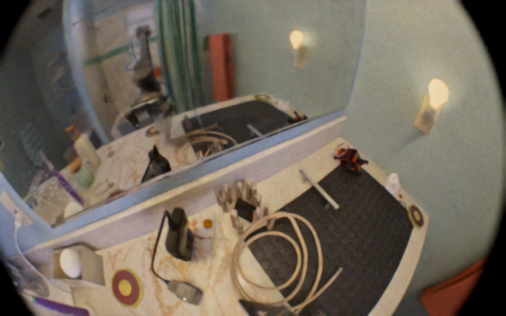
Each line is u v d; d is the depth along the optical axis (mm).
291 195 389
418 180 294
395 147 366
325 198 340
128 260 238
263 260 267
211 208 365
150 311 161
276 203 374
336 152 495
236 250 280
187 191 290
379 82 343
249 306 101
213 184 320
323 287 204
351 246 264
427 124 226
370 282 185
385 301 133
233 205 372
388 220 289
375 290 165
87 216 191
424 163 264
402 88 274
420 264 237
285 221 332
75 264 123
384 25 217
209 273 247
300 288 215
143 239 287
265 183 421
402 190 356
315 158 491
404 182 352
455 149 138
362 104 439
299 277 233
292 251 278
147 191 256
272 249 284
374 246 248
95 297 130
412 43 168
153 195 270
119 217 227
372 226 289
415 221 248
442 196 194
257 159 351
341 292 190
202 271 249
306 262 251
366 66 359
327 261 250
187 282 228
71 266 110
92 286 144
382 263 208
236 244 284
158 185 264
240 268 254
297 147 420
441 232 174
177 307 183
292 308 181
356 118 485
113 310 128
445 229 158
